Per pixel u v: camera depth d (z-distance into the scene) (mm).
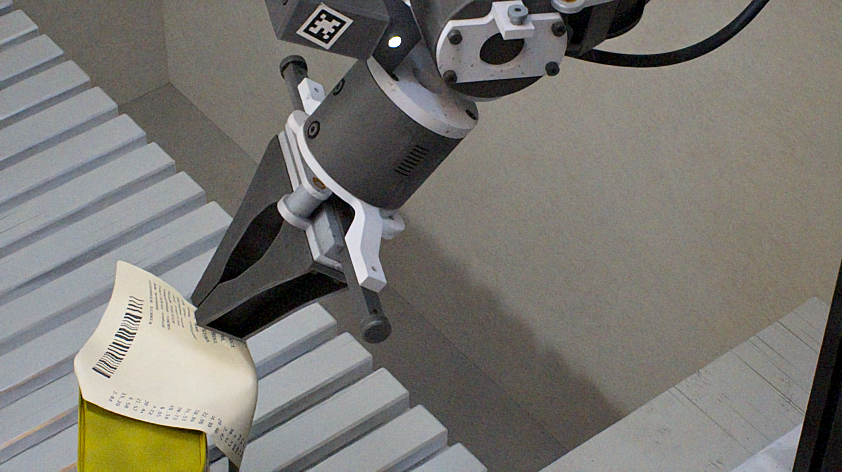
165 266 1078
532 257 1773
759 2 934
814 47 1337
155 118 2224
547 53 793
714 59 1432
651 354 1683
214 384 897
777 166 1427
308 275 861
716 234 1527
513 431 1898
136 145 1149
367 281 800
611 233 1649
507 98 1687
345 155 813
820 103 1357
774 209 1453
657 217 1583
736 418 1295
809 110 1370
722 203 1502
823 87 1347
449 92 828
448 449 979
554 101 1630
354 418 993
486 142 1749
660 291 1627
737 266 1523
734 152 1462
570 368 1807
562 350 1804
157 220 1101
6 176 1120
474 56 785
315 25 761
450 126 805
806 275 1457
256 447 979
